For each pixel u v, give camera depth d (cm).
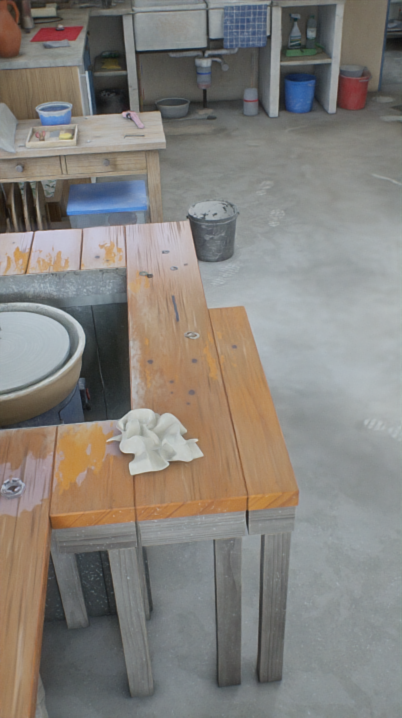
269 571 163.7
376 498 243.1
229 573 162.7
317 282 365.5
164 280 224.0
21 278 230.5
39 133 333.8
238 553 159.0
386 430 271.3
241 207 445.5
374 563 221.0
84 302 238.3
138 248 242.7
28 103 409.0
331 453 261.7
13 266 234.7
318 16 603.7
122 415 268.5
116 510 146.3
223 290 361.7
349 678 190.7
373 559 222.3
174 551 227.1
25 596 129.4
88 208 356.5
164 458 155.5
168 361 188.2
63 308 239.4
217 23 547.8
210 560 223.8
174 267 230.6
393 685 188.7
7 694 114.3
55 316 216.5
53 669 195.3
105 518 147.4
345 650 197.4
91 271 231.6
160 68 618.0
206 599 212.2
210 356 189.4
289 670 193.0
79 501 148.1
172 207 448.6
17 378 189.1
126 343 250.0
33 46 426.2
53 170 339.5
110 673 193.9
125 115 362.6
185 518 150.7
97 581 199.0
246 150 530.3
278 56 566.8
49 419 197.7
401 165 496.1
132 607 166.2
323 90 607.3
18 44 402.2
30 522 143.8
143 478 153.1
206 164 508.9
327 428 273.2
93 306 240.1
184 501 147.3
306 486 248.6
